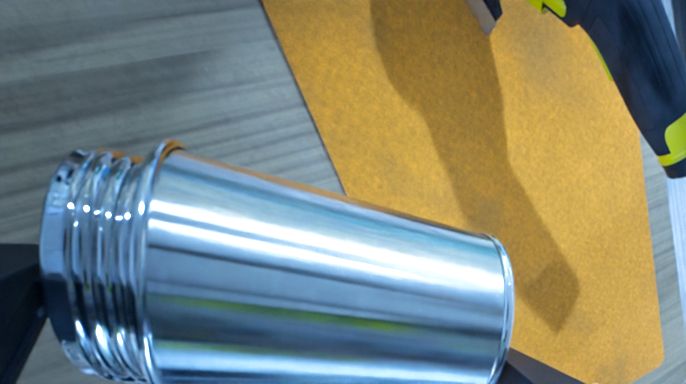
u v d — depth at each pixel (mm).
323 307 78
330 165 279
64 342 66
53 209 60
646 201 430
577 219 392
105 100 218
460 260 95
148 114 228
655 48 241
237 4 234
